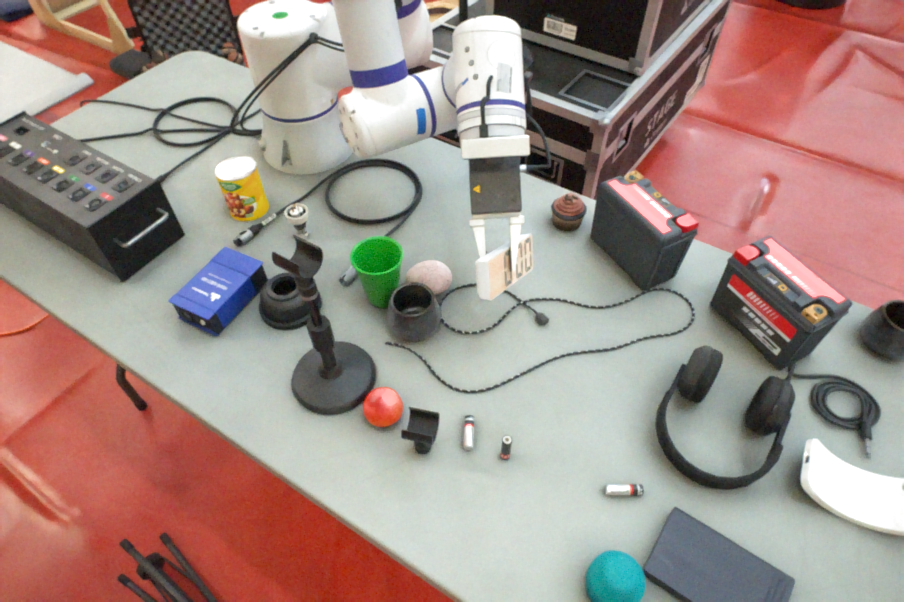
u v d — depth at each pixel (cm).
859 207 225.6
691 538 74.0
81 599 139.2
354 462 82.8
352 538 148.2
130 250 102.8
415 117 90.5
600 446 84.1
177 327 98.1
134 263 104.6
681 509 78.2
